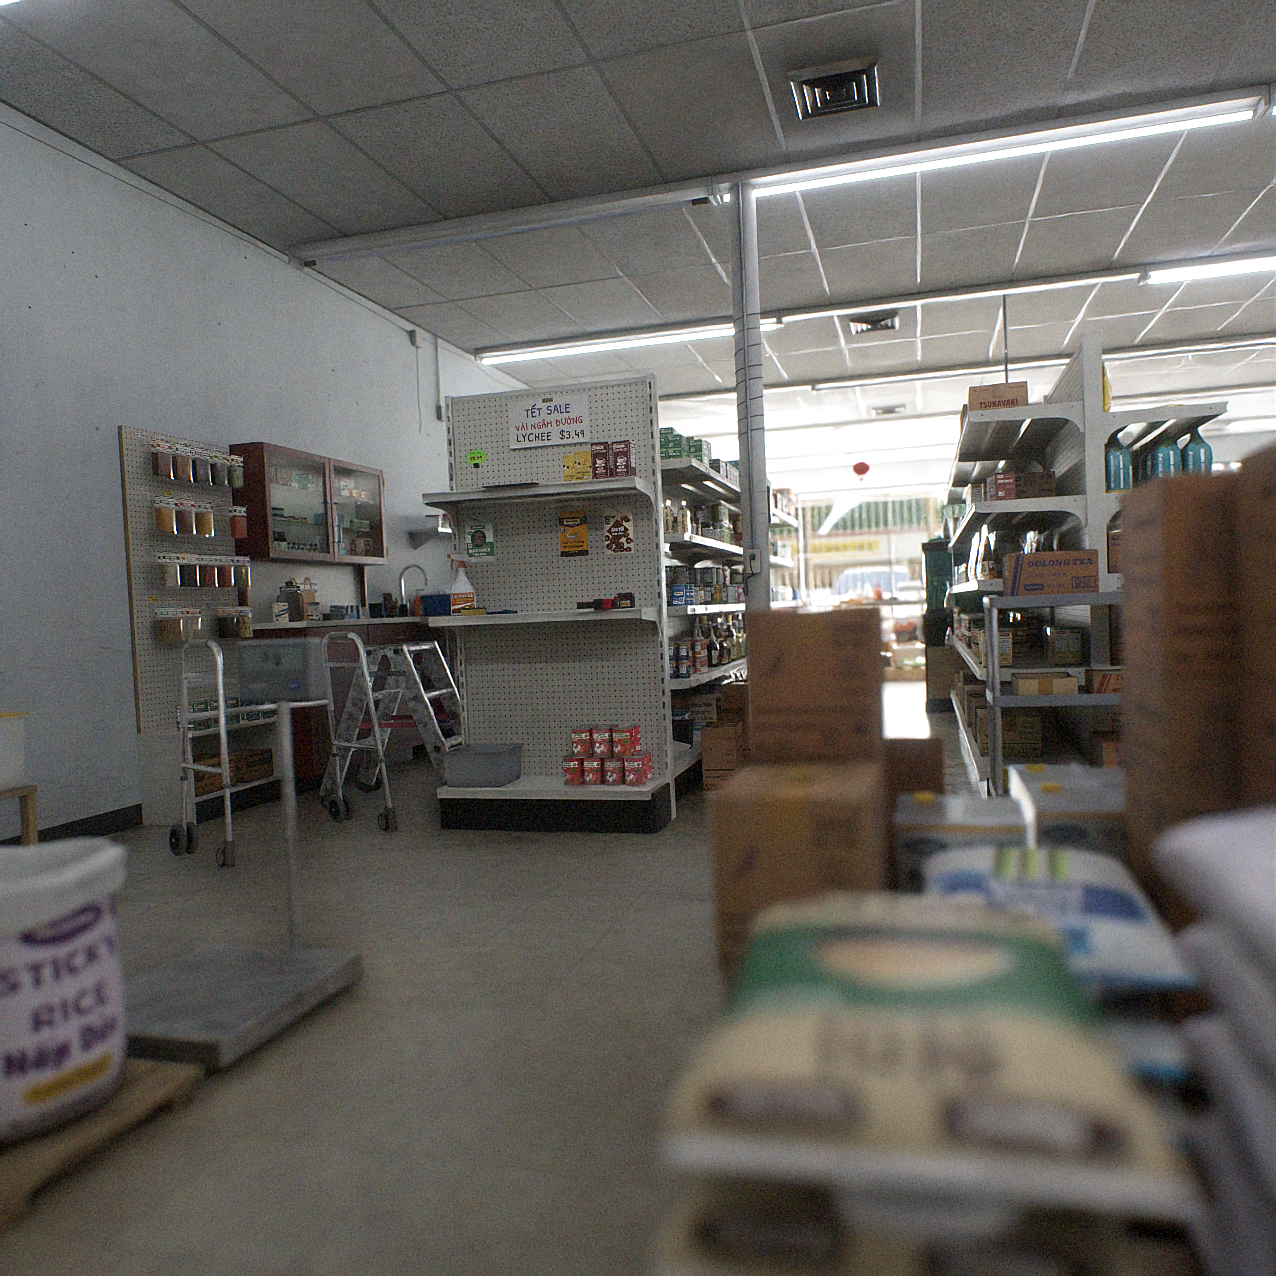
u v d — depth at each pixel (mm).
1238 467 1440
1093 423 3757
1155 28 3815
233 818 4613
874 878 1394
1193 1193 1243
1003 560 3715
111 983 1756
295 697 2477
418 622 6407
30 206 4091
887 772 2130
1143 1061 1272
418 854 3745
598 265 6165
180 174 4680
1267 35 3904
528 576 4294
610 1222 1440
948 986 871
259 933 2869
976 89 4219
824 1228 741
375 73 3889
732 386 9743
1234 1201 941
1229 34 3885
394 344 6938
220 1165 1640
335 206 5116
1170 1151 678
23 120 4072
